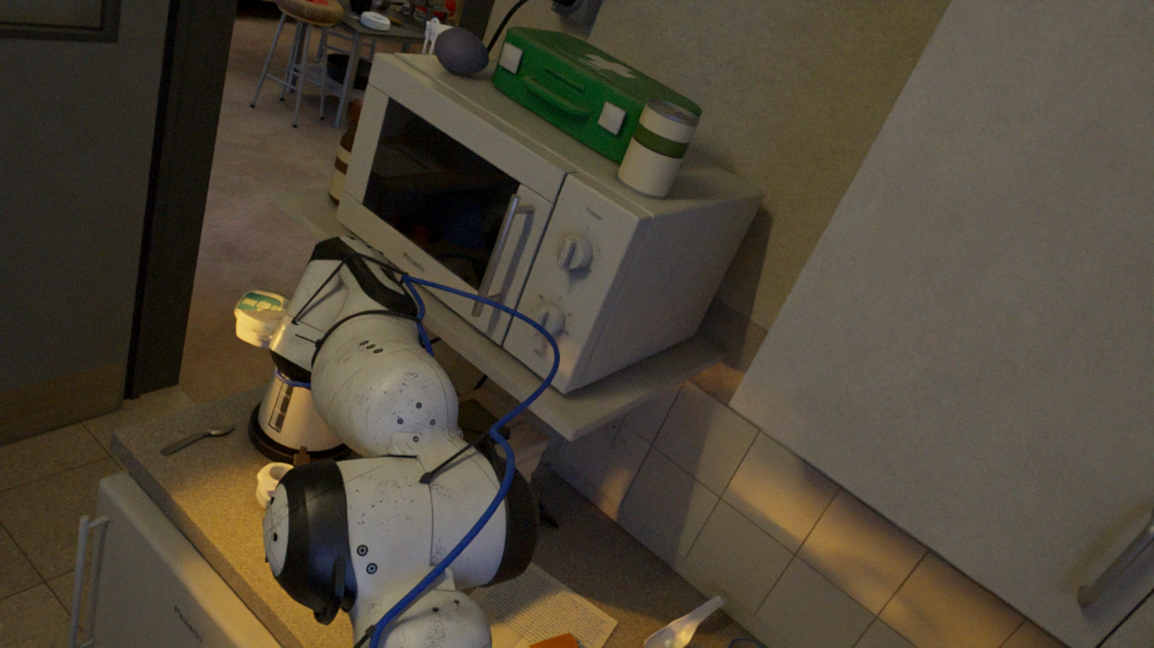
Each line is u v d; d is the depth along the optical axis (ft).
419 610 1.967
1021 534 2.837
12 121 6.232
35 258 6.974
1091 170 2.501
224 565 4.003
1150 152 2.409
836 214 2.965
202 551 4.099
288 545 1.967
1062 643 3.830
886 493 3.079
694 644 4.577
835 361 3.083
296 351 3.130
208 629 4.011
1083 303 2.587
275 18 21.938
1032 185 2.598
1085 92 2.468
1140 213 2.454
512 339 3.593
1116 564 2.580
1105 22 2.405
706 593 4.931
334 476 2.047
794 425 3.232
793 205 4.128
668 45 4.327
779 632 4.684
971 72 2.627
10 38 5.914
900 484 3.041
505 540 2.195
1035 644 3.899
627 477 5.067
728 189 3.834
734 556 4.748
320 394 2.440
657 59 4.380
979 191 2.686
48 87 6.300
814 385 3.150
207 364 9.700
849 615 4.415
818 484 4.356
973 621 4.043
